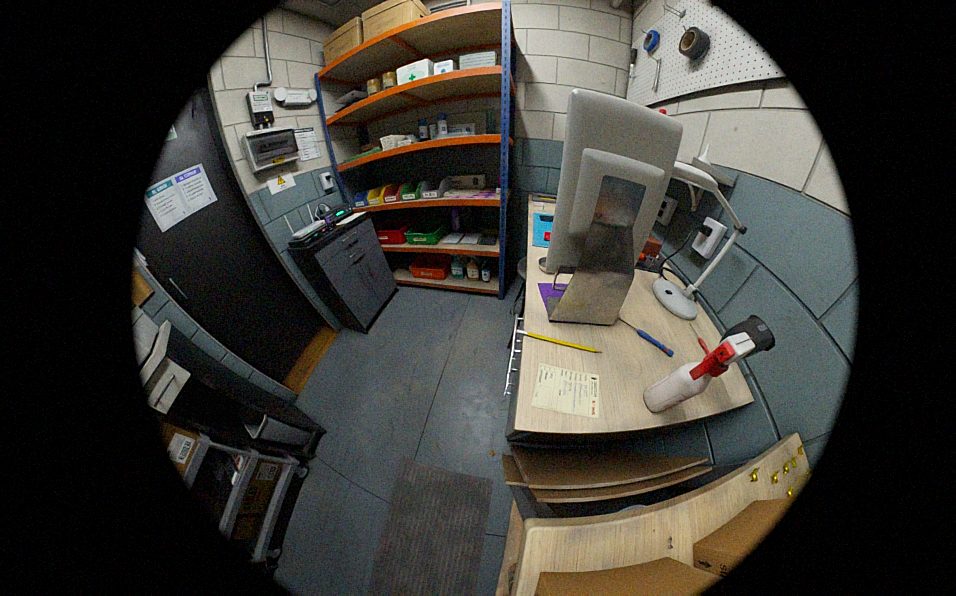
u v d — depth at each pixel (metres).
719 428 0.201
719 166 0.241
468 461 0.659
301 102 0.389
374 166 1.179
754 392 0.144
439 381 0.979
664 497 0.243
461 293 1.553
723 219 0.273
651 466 0.258
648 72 0.335
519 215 1.380
